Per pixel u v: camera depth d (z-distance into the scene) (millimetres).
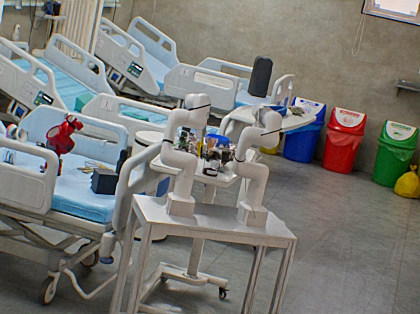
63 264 4454
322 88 9508
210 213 4087
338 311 5286
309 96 9559
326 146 9272
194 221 3910
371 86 9368
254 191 4040
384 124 9098
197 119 3960
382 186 9042
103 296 4755
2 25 7093
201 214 4040
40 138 5247
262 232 3967
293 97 9607
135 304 3866
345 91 9449
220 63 8794
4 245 4575
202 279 5027
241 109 6123
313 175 8854
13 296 4509
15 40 7307
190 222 3882
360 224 7376
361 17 9279
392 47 9245
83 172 4766
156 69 8525
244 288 5328
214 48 9750
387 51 9266
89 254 4739
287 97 8444
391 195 8718
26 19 7474
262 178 4027
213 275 5433
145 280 5112
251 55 9654
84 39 7932
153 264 5398
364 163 9521
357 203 8084
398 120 9352
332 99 9499
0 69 6322
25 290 4614
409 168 9403
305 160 9340
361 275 6052
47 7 7693
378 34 9261
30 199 4240
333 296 5523
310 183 8475
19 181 4240
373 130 9438
